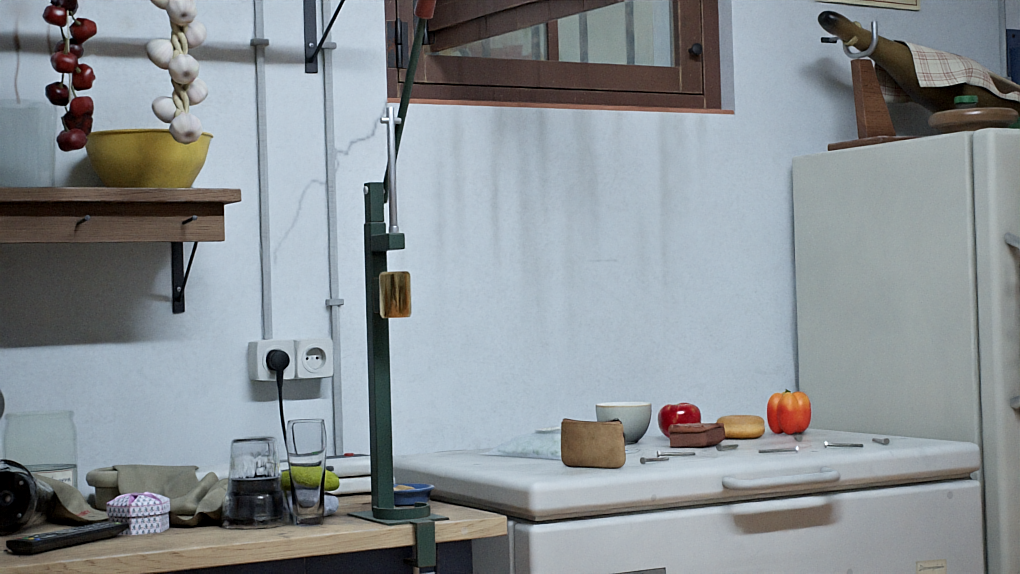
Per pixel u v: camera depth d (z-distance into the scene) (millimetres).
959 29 3748
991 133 2959
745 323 3443
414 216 3086
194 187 2885
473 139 3149
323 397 2990
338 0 3024
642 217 3328
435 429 3095
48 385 2757
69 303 2777
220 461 2895
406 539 2384
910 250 3142
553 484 2501
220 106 2912
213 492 2544
